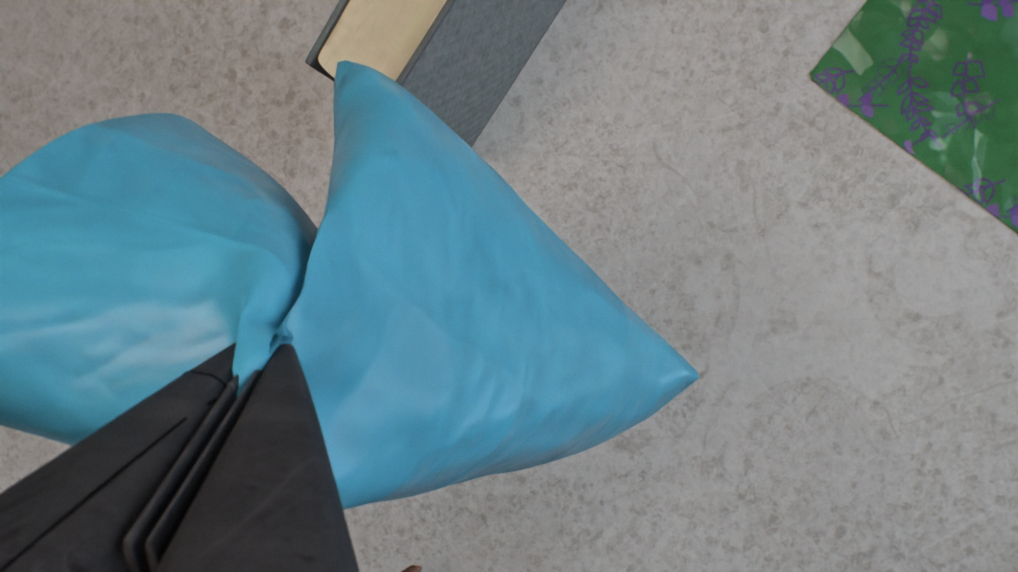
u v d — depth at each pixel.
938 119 0.549
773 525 0.577
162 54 0.600
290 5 0.588
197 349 0.165
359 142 0.215
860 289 0.561
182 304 0.166
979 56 0.543
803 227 0.563
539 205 0.579
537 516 0.593
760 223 0.565
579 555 0.592
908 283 0.558
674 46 0.564
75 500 0.114
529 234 0.258
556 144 0.576
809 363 0.568
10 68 0.612
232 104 0.597
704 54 0.562
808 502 0.573
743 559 0.580
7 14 0.610
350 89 0.245
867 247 0.559
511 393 0.231
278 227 0.180
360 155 0.208
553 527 0.592
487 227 0.237
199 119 0.600
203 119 0.600
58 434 0.170
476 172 0.247
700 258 0.571
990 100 0.545
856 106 0.553
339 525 0.114
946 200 0.552
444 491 0.599
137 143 0.200
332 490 0.121
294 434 0.129
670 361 0.312
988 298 0.554
